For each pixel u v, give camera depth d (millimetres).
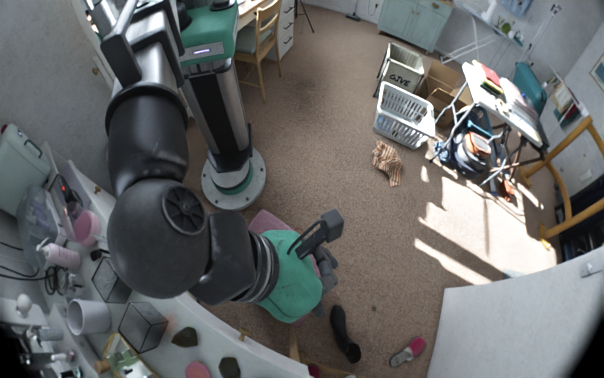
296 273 162
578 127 717
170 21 239
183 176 130
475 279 970
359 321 905
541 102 813
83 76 714
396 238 1173
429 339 801
